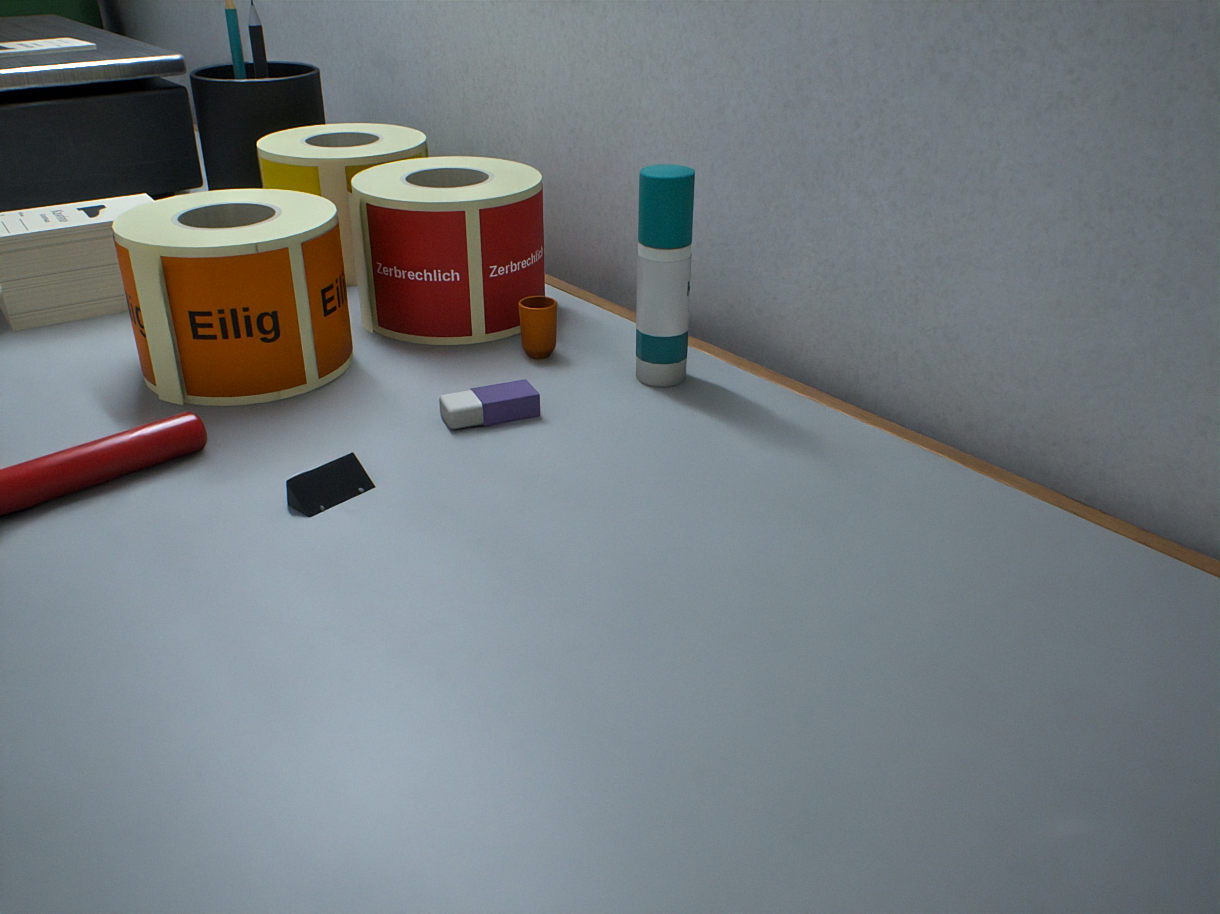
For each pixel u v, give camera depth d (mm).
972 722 316
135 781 293
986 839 277
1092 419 437
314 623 356
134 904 258
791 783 294
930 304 482
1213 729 314
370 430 480
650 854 272
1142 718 318
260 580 377
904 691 328
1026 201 432
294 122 717
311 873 266
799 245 532
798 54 498
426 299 557
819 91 495
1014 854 273
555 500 427
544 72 648
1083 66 399
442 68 734
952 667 338
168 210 517
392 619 358
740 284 572
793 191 525
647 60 577
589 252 666
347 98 852
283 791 290
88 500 425
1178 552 396
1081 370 435
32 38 832
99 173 763
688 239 494
